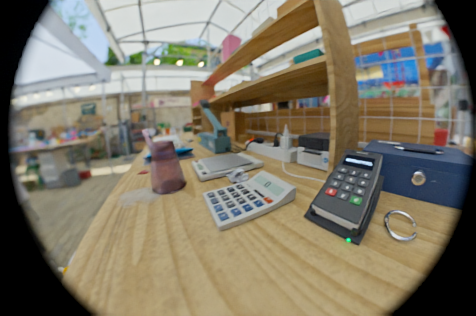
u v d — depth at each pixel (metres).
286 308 0.063
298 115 0.743
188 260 0.117
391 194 0.174
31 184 0.832
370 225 0.129
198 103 1.080
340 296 0.060
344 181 0.169
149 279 0.083
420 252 0.056
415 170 0.140
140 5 0.755
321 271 0.091
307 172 0.350
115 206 0.195
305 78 0.419
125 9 0.844
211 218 0.197
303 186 0.279
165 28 1.529
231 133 0.964
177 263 0.111
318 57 0.273
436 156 0.118
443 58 0.738
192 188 0.298
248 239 0.152
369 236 0.113
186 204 0.233
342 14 0.318
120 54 1.456
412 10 0.531
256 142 0.604
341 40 0.289
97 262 0.079
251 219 0.193
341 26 0.299
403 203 0.140
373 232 0.116
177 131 1.446
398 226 0.105
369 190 0.134
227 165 0.391
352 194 0.145
